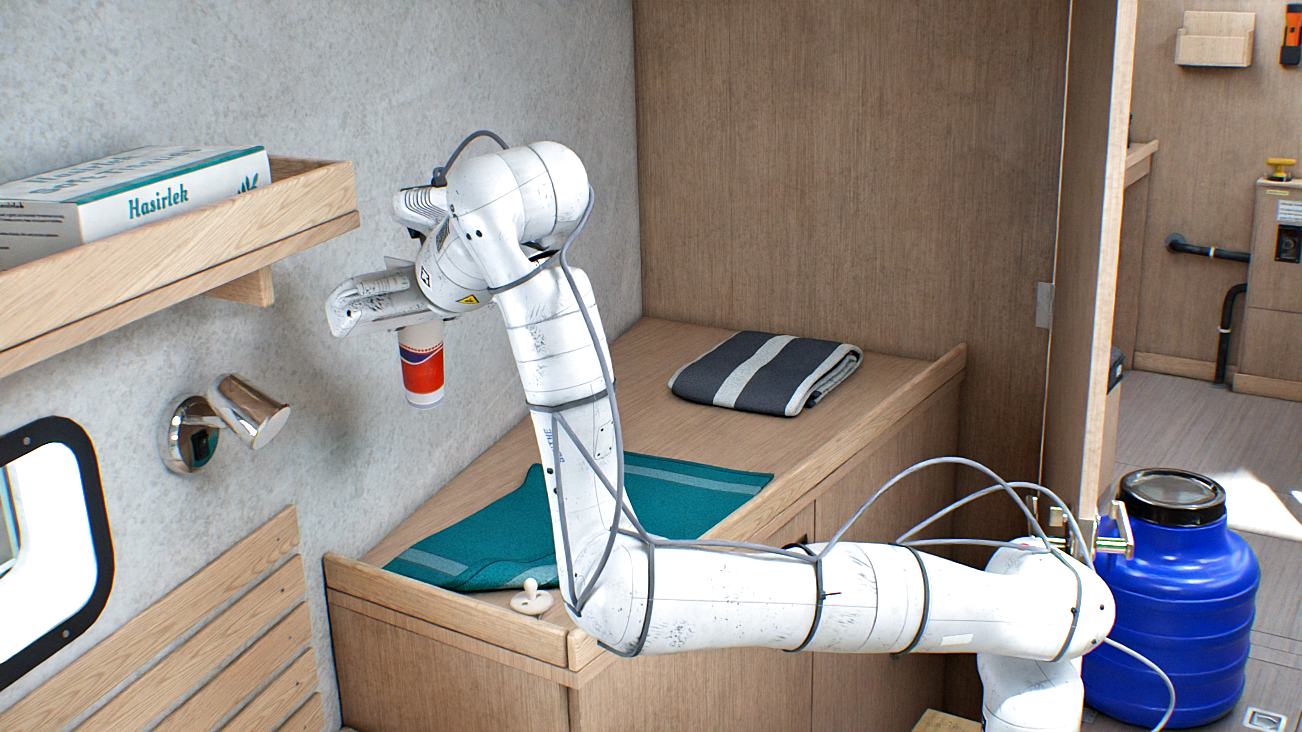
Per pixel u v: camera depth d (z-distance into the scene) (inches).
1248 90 169.81
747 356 79.02
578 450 38.88
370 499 58.85
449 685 52.75
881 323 83.18
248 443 43.93
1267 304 172.98
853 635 41.09
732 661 59.96
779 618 39.70
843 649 41.66
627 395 77.49
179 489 45.95
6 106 37.08
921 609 41.85
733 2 82.47
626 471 66.06
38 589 42.71
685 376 76.47
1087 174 58.74
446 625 51.77
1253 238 171.64
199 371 46.55
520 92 70.91
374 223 57.39
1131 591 100.91
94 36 40.22
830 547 40.67
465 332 66.78
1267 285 172.30
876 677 76.51
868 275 82.73
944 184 78.18
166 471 45.20
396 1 57.64
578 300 36.38
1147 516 101.81
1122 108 50.51
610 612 37.29
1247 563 101.83
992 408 80.59
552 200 37.22
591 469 39.46
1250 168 172.45
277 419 44.43
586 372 37.71
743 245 87.22
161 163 38.63
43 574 43.25
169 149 41.33
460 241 39.81
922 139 78.13
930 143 77.93
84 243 33.51
